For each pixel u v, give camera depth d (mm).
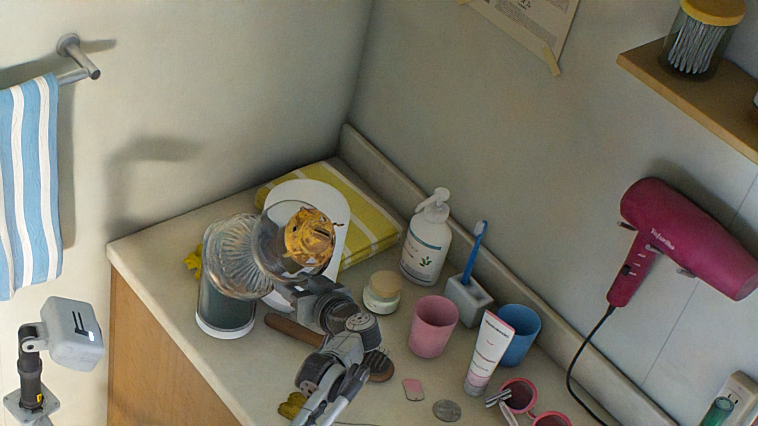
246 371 1933
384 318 2018
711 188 1578
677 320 1716
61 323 1500
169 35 1867
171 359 2084
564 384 1929
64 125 1883
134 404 2334
